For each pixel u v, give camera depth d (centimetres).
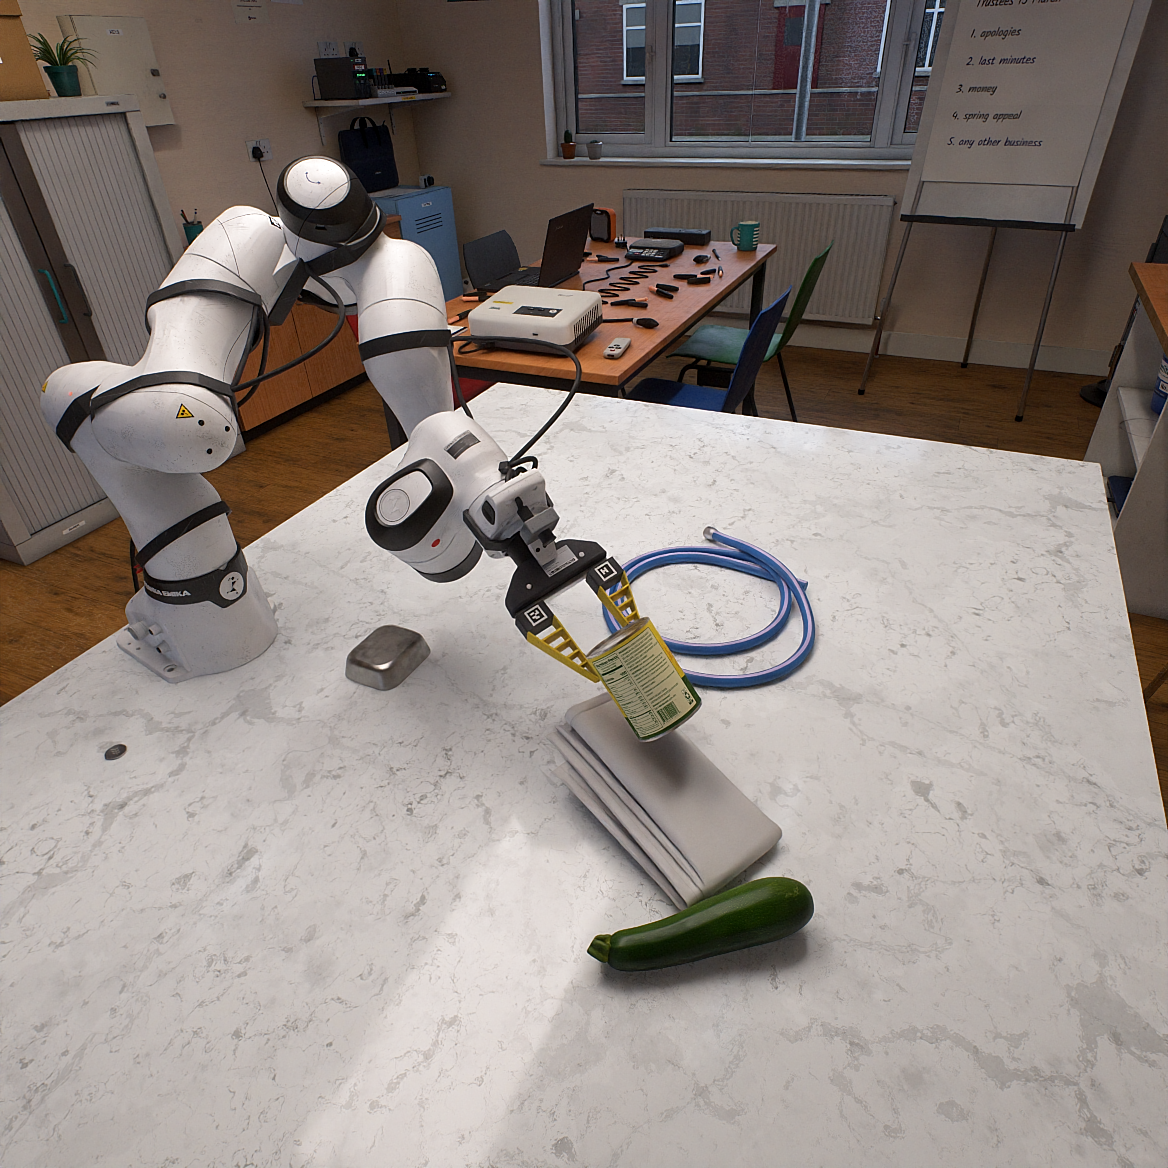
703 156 409.3
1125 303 353.7
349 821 80.7
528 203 450.6
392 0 419.9
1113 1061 59.2
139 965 68.4
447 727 91.7
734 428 161.7
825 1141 55.6
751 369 222.9
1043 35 287.7
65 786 86.1
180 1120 58.1
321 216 87.9
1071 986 64.0
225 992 66.1
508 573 118.8
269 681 99.8
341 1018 64.0
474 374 206.0
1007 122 302.1
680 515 131.9
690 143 409.4
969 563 116.6
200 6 323.7
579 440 159.4
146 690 99.1
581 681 97.6
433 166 463.9
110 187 261.4
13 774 87.9
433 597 114.2
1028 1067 59.1
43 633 228.5
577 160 422.9
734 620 107.0
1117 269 348.4
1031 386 363.6
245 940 70.0
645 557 118.7
